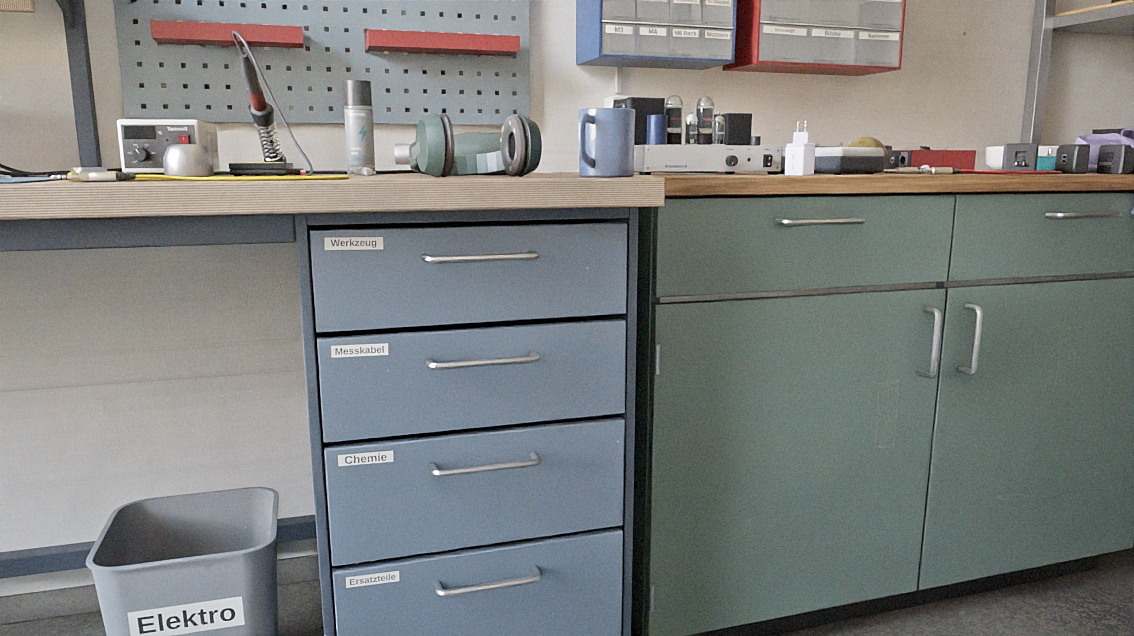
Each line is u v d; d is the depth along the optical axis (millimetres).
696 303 1340
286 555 1804
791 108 1964
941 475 1576
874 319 1454
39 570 1570
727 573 1466
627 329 1224
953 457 1576
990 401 1577
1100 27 2082
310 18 1586
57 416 1608
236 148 1611
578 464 1239
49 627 1640
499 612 1248
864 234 1412
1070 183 1518
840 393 1464
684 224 1305
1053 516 1693
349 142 1499
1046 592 1771
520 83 1734
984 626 1642
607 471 1257
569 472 1237
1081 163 1582
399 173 1645
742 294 1385
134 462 1669
